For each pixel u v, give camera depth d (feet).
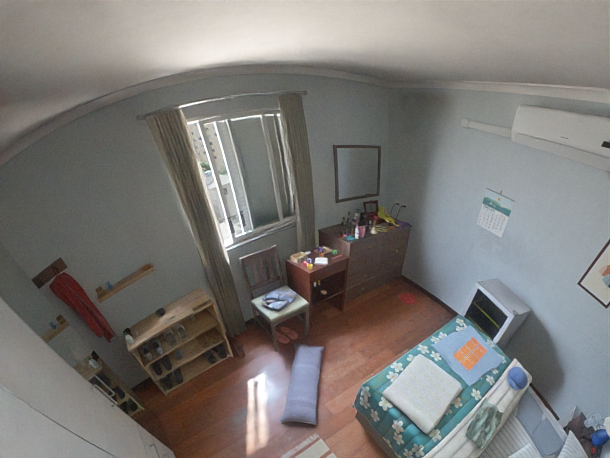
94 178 3.374
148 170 3.785
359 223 6.888
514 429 3.483
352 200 6.371
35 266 4.166
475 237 4.489
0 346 1.936
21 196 2.760
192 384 8.457
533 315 3.928
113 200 4.010
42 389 2.485
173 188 4.403
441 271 6.710
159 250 5.578
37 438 2.030
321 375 7.452
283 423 7.007
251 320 9.102
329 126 3.850
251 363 8.294
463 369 4.389
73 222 3.930
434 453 3.757
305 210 5.943
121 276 5.625
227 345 8.121
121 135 2.816
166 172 3.998
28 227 3.392
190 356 7.852
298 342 8.279
